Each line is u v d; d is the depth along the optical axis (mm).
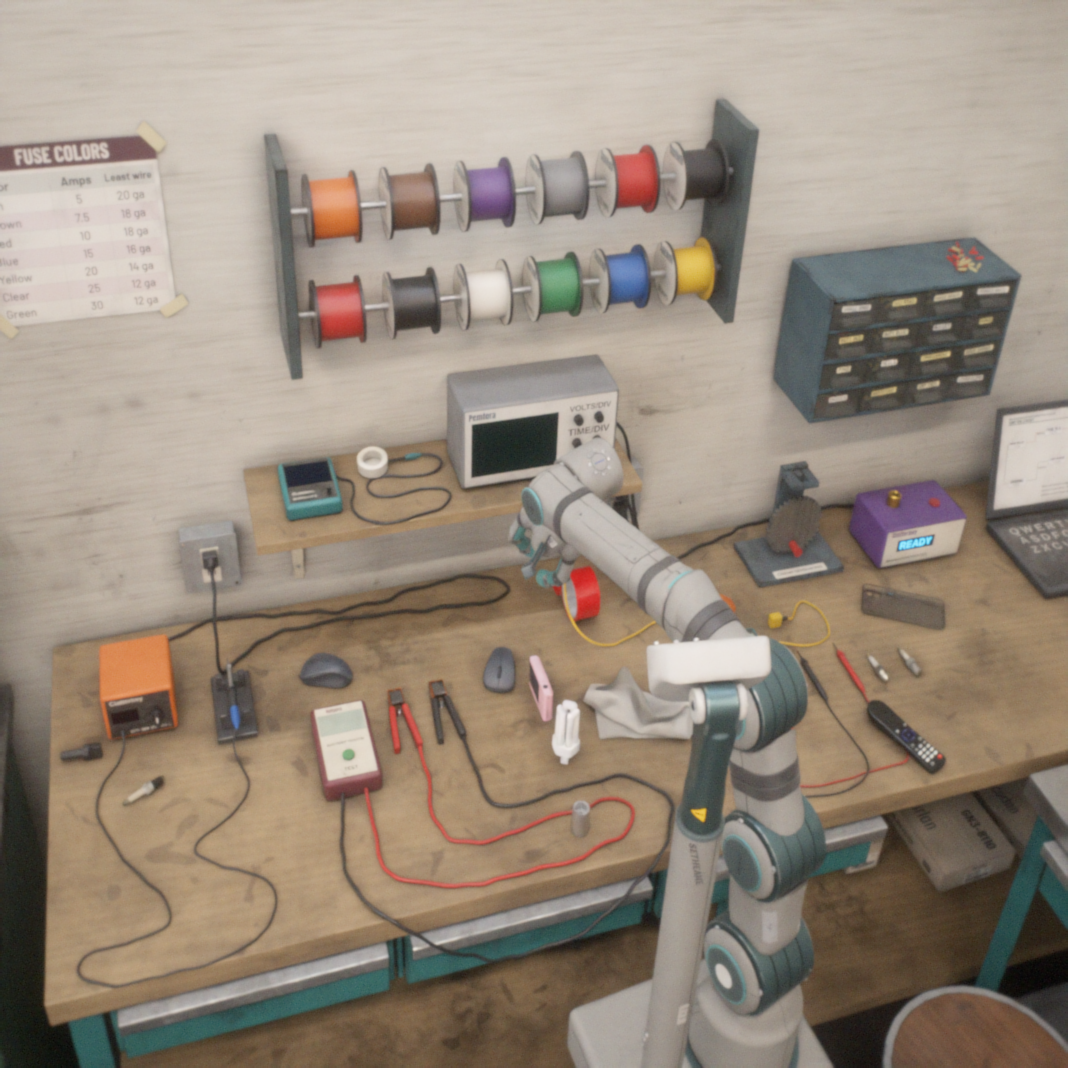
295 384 2171
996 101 2308
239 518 2280
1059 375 2736
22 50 1760
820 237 2347
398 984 2517
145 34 1798
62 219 1898
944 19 2184
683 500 2590
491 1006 2488
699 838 1259
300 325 2114
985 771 2149
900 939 2647
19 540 2166
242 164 1940
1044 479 2677
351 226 1904
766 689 1416
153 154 1888
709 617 1481
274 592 2393
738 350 2428
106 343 2026
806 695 1446
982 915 2702
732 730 1189
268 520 2112
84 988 1759
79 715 2160
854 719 2227
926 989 2589
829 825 2090
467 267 2153
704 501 2610
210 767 2081
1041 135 2380
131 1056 1870
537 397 2142
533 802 2047
